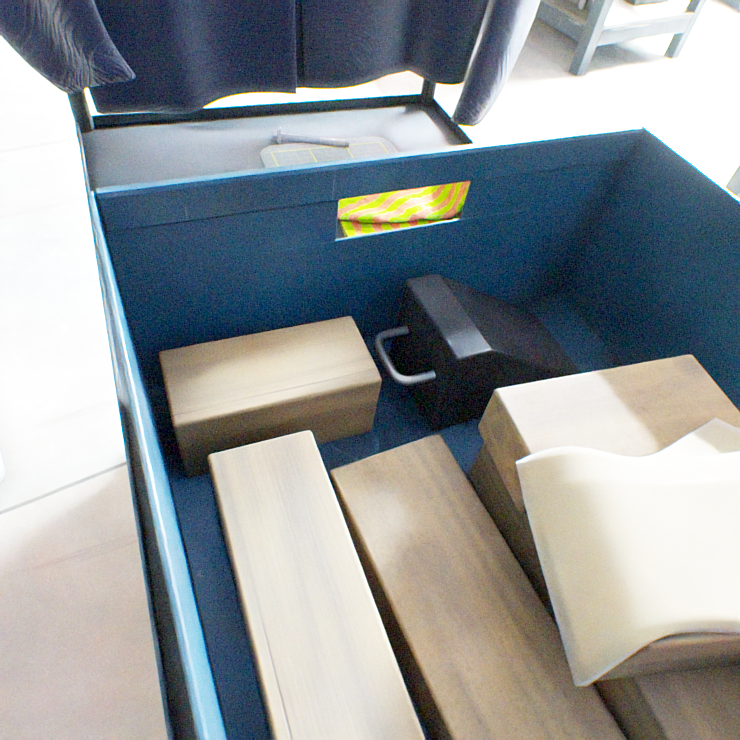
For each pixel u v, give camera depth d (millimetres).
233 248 408
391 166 404
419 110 857
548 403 370
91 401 1293
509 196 477
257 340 435
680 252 473
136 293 404
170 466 438
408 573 360
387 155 403
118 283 381
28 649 969
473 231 492
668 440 362
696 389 393
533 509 312
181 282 412
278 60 715
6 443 1204
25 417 1248
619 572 268
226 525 341
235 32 682
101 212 347
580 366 554
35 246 1589
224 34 678
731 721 304
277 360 425
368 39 726
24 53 575
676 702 307
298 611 314
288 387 410
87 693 939
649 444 358
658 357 519
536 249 545
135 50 642
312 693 290
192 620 253
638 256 513
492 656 335
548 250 554
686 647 264
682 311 485
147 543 403
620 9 2774
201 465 425
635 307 530
